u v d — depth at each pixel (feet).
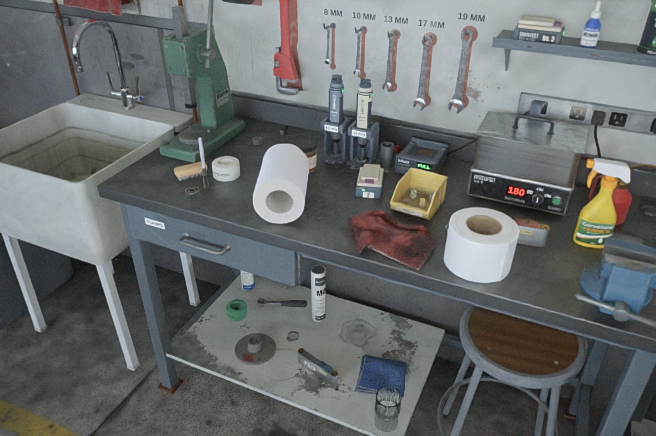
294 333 6.945
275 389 6.226
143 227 5.514
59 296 8.468
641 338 3.738
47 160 7.376
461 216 4.276
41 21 7.445
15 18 7.620
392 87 5.706
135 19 6.769
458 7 5.053
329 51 5.799
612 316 3.878
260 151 5.969
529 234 4.518
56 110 7.361
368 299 7.485
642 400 5.773
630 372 4.061
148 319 6.393
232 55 6.322
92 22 6.414
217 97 5.992
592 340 6.344
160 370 6.853
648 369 3.986
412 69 5.523
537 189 4.830
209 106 6.012
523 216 4.931
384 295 7.329
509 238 4.049
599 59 4.376
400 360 6.585
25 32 7.674
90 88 7.690
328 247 4.537
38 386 7.053
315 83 6.056
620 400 4.221
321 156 5.877
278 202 4.898
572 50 4.425
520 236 4.553
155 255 8.963
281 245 4.717
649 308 3.947
